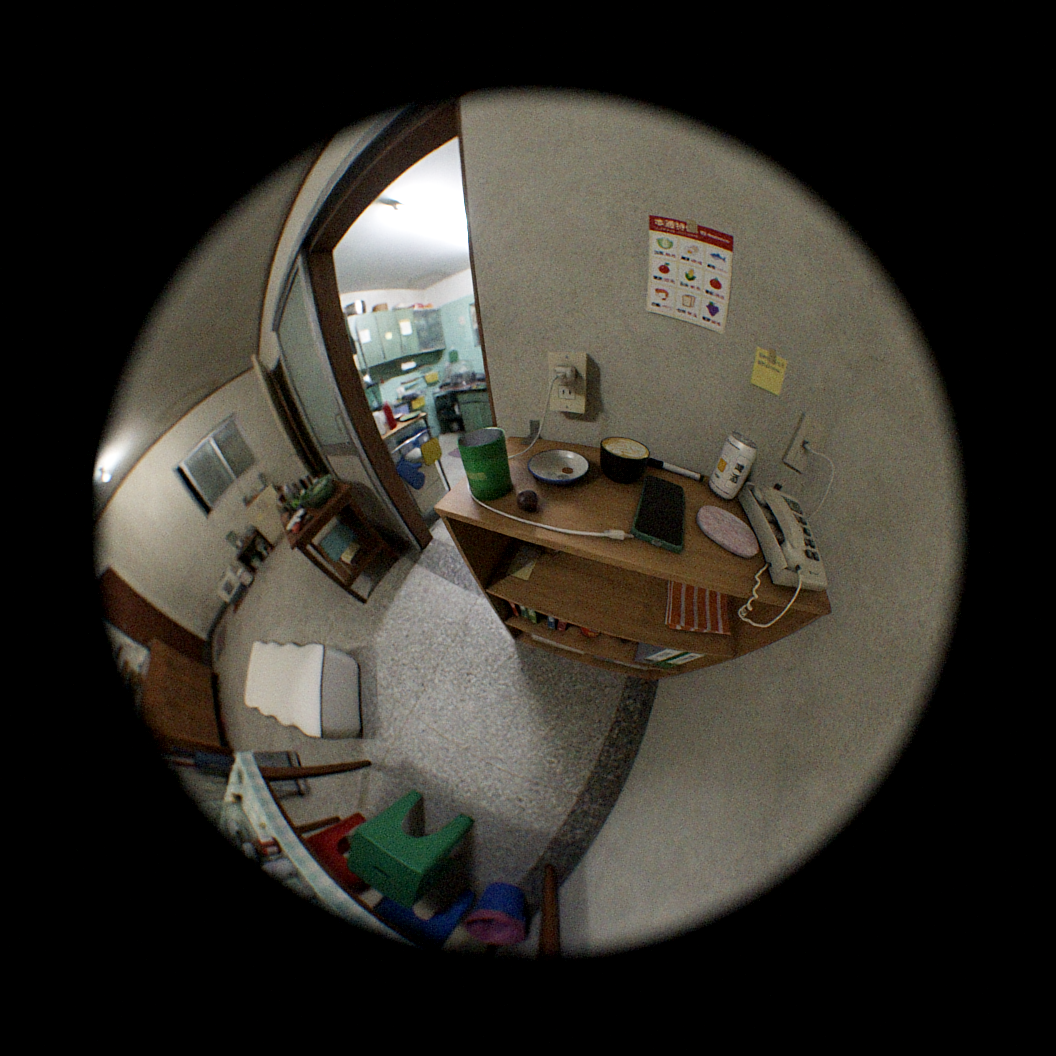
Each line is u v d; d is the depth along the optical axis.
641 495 0.297
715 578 0.196
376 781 0.350
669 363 0.258
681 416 0.317
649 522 0.256
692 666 0.479
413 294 1.543
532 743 0.633
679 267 0.113
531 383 0.402
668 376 0.276
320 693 0.455
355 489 1.292
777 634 0.201
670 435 0.355
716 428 0.291
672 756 0.302
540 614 0.760
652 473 0.354
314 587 1.240
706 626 0.380
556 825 0.282
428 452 1.394
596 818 0.288
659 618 0.438
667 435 0.359
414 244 0.559
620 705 0.722
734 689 0.268
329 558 1.174
